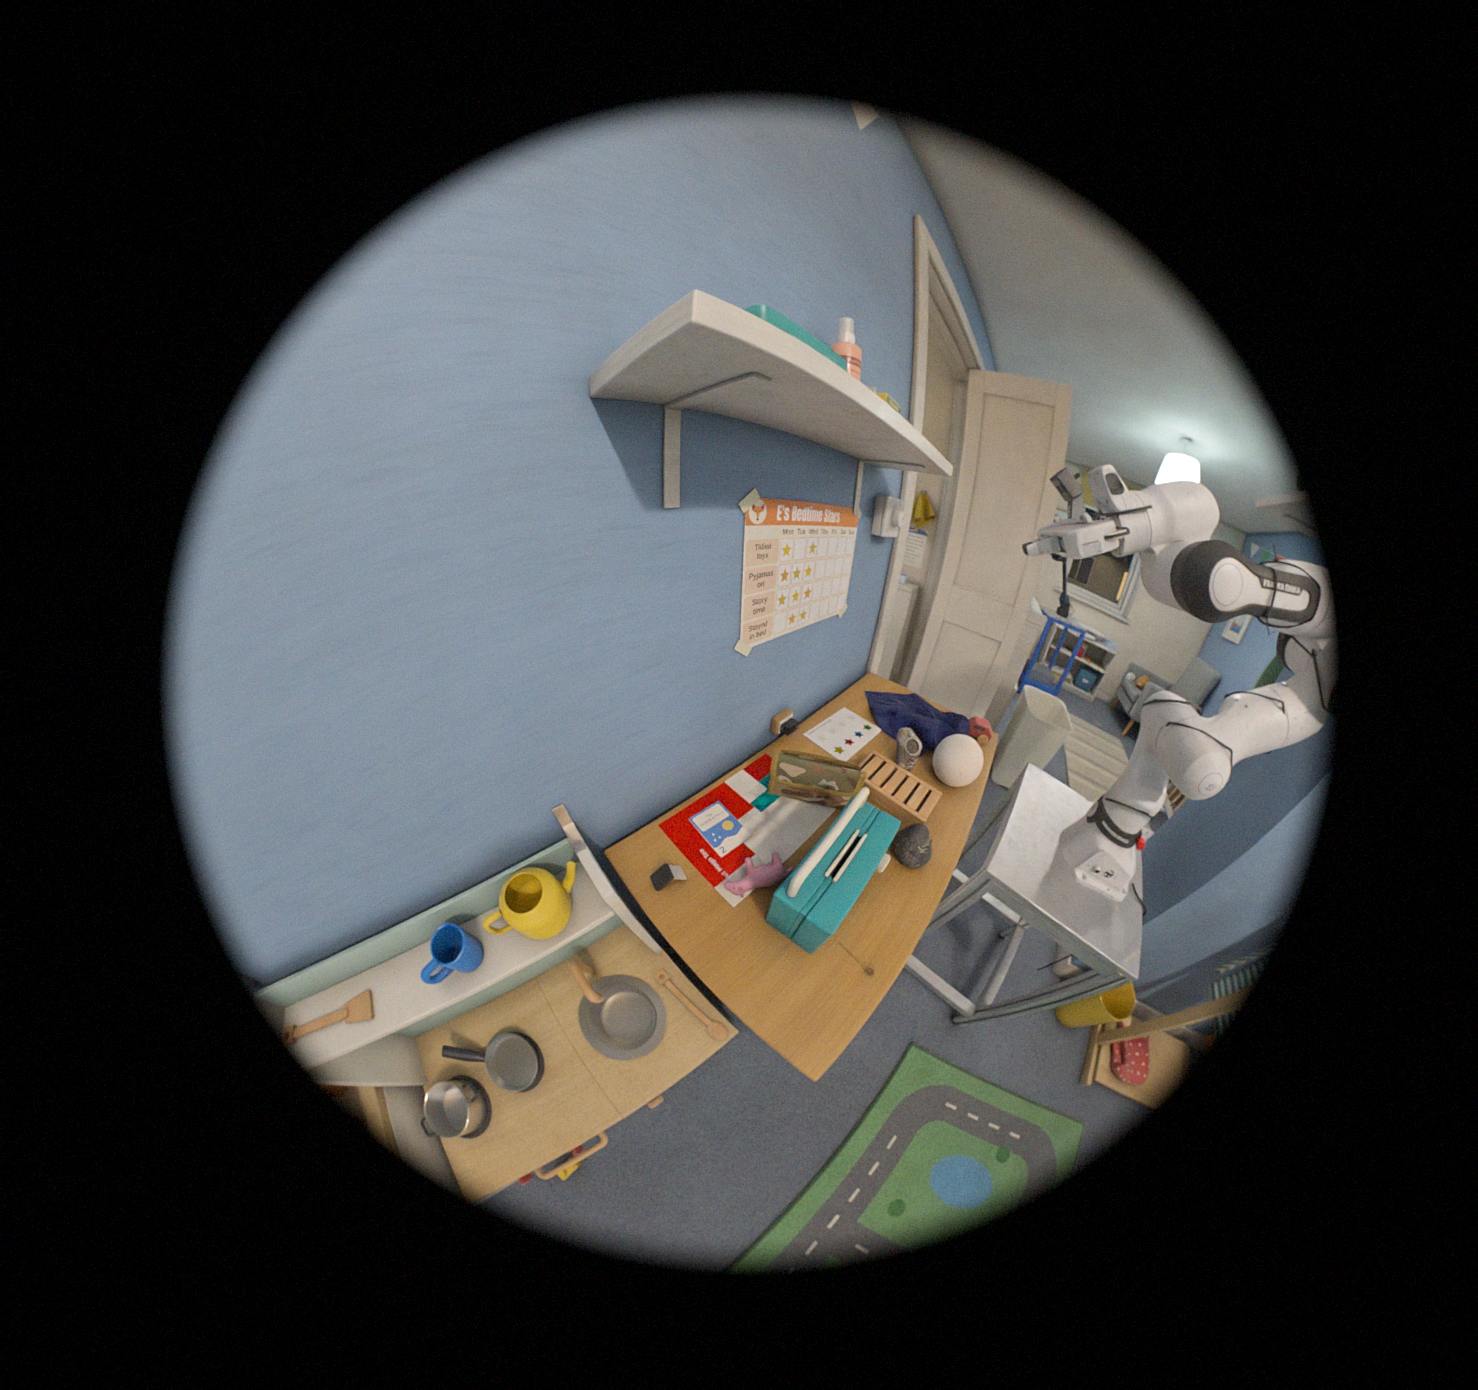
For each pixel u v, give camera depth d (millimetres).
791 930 289
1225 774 132
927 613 1560
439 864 221
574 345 143
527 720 266
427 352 76
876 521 571
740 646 449
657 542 294
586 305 126
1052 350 601
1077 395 810
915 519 1383
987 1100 288
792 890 258
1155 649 1665
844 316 282
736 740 547
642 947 460
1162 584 192
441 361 87
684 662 389
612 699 334
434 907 205
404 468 109
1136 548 211
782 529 408
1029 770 642
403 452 103
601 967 411
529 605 229
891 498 539
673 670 382
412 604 153
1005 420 796
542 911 237
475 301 75
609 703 333
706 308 90
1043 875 396
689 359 134
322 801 114
